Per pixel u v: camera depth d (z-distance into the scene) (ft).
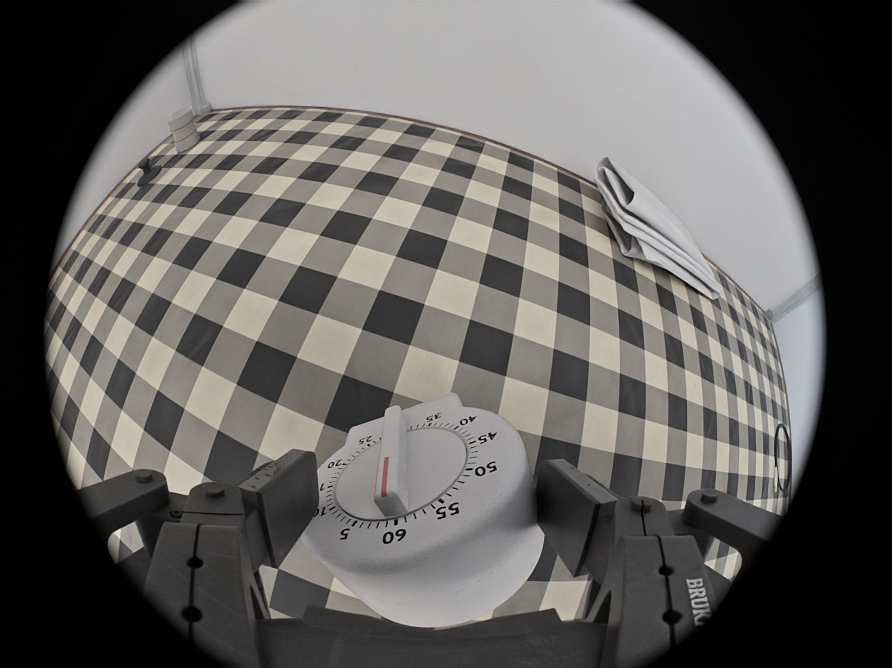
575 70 0.797
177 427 0.532
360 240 0.839
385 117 1.207
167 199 0.818
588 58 0.723
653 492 0.650
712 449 0.738
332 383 0.659
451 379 0.709
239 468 0.535
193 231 0.770
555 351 0.787
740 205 0.894
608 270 0.973
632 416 0.743
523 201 1.045
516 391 0.721
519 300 0.837
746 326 1.114
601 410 0.736
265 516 0.171
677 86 0.628
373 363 0.694
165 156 0.949
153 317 0.625
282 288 0.736
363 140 1.083
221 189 0.867
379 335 0.726
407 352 0.719
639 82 0.712
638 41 0.546
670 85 0.644
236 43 0.791
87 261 0.631
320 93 1.145
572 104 0.947
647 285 0.993
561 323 0.830
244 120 1.119
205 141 1.014
